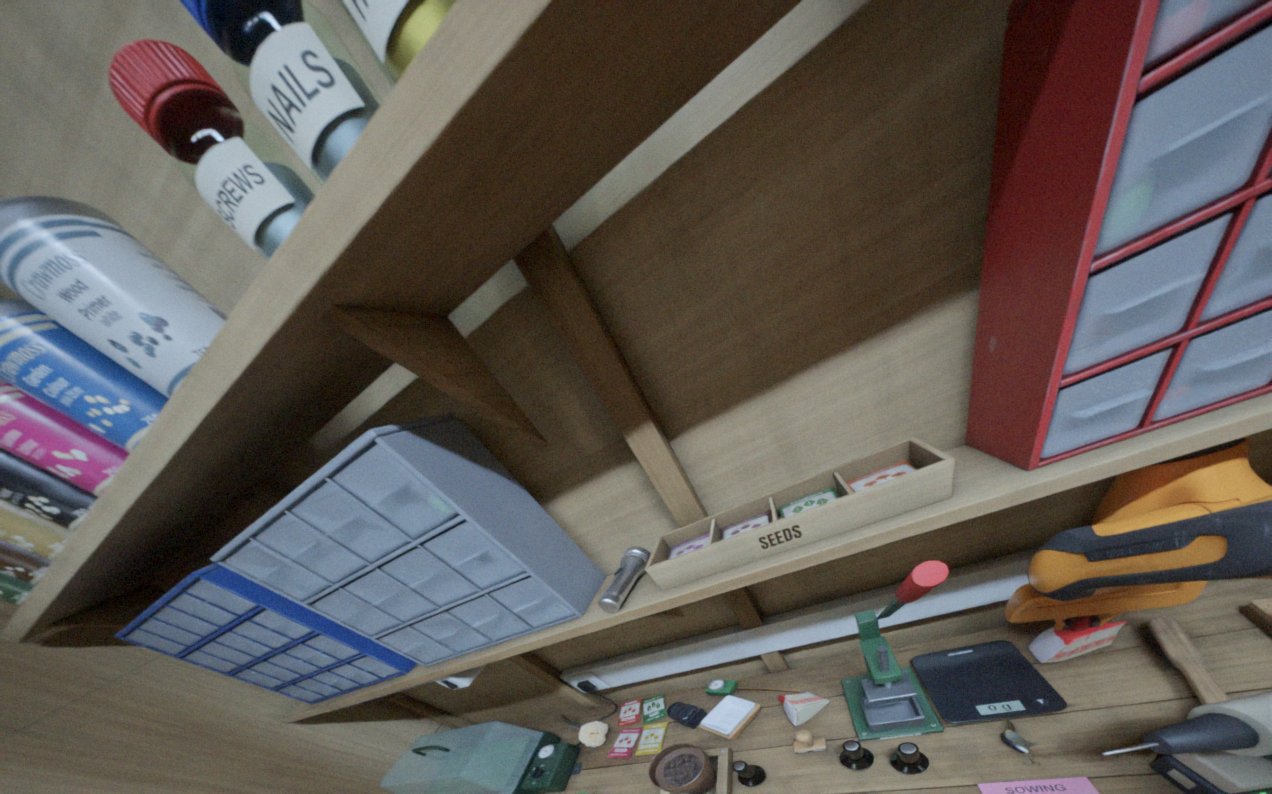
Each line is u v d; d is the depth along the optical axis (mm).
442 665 661
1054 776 505
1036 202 248
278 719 917
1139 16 169
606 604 492
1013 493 333
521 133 212
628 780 829
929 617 752
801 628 745
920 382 419
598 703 1104
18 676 644
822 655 882
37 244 256
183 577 745
